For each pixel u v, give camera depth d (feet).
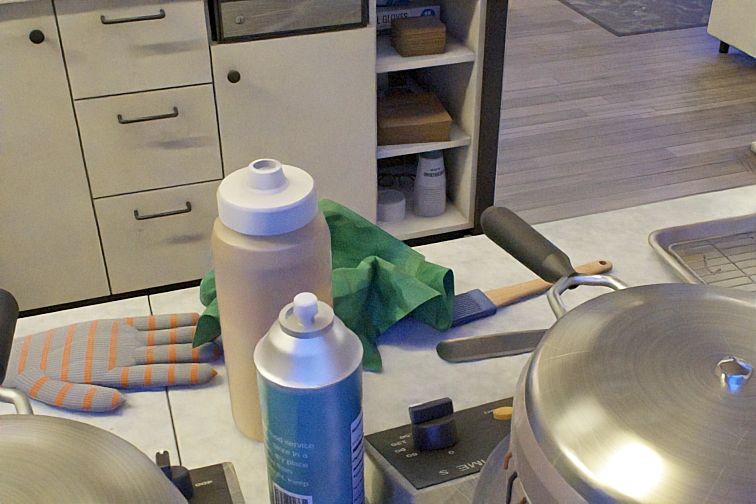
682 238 3.142
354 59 7.156
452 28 7.979
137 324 2.740
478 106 7.819
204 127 7.055
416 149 7.894
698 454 1.310
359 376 1.802
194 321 2.770
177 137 7.027
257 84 7.009
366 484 2.123
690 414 1.379
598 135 10.946
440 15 8.199
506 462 1.598
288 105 7.182
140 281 7.586
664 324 1.573
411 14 7.993
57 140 6.738
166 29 6.568
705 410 1.385
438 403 2.037
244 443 2.381
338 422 1.794
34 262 7.191
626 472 1.309
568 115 11.454
